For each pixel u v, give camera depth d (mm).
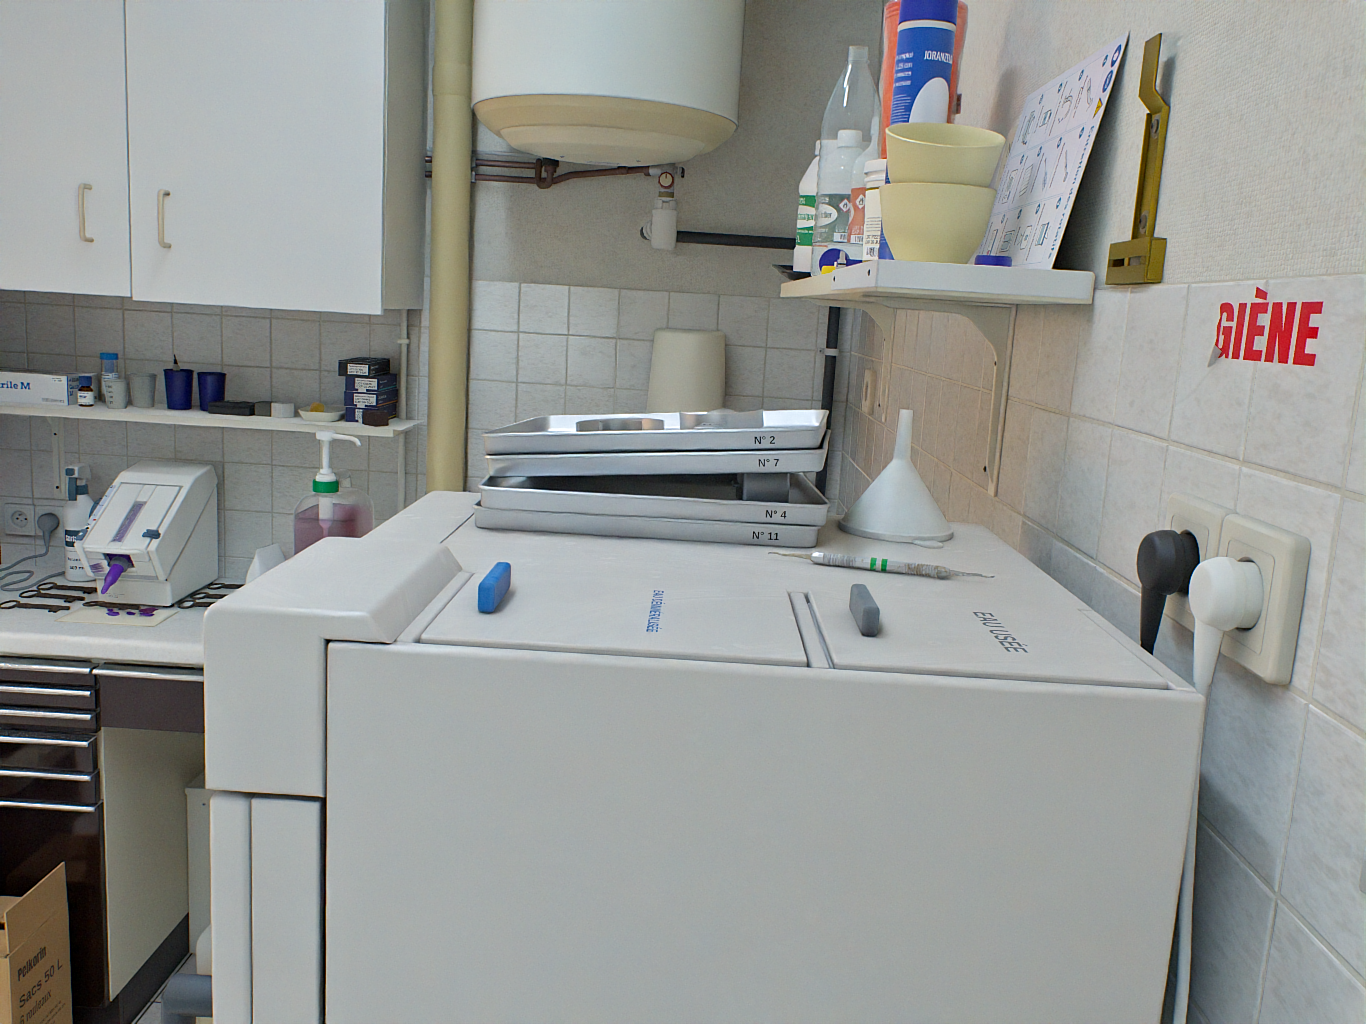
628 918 628
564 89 1924
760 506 916
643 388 2523
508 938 631
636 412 2532
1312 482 600
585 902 627
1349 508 563
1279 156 669
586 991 636
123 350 2530
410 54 2272
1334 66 615
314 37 2094
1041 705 602
